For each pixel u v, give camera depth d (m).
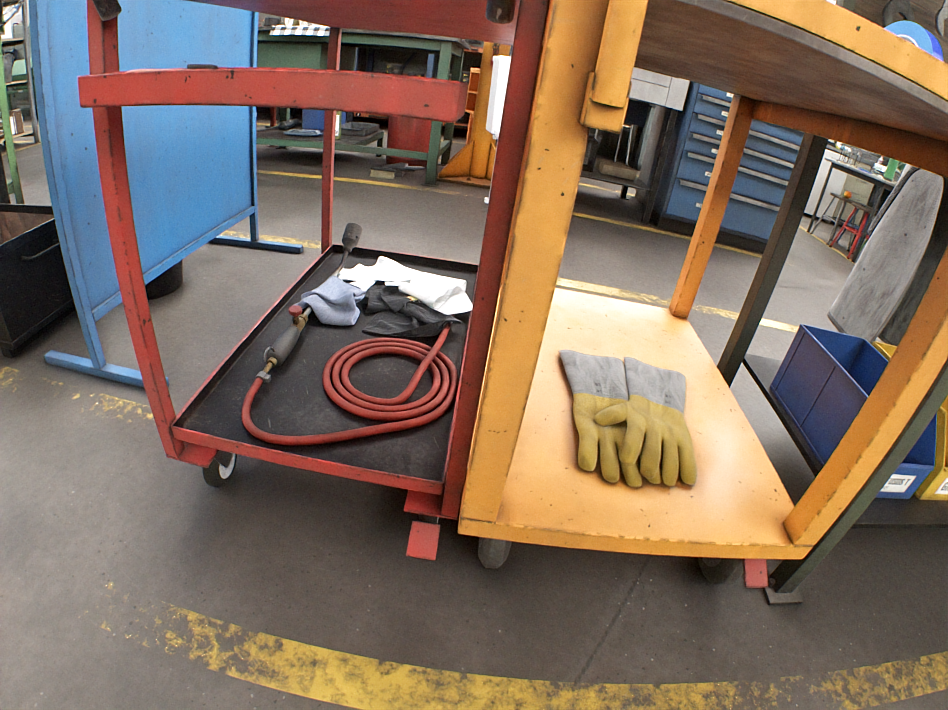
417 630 0.635
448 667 0.592
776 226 0.920
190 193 1.225
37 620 0.492
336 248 1.321
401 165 3.109
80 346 1.047
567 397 0.830
